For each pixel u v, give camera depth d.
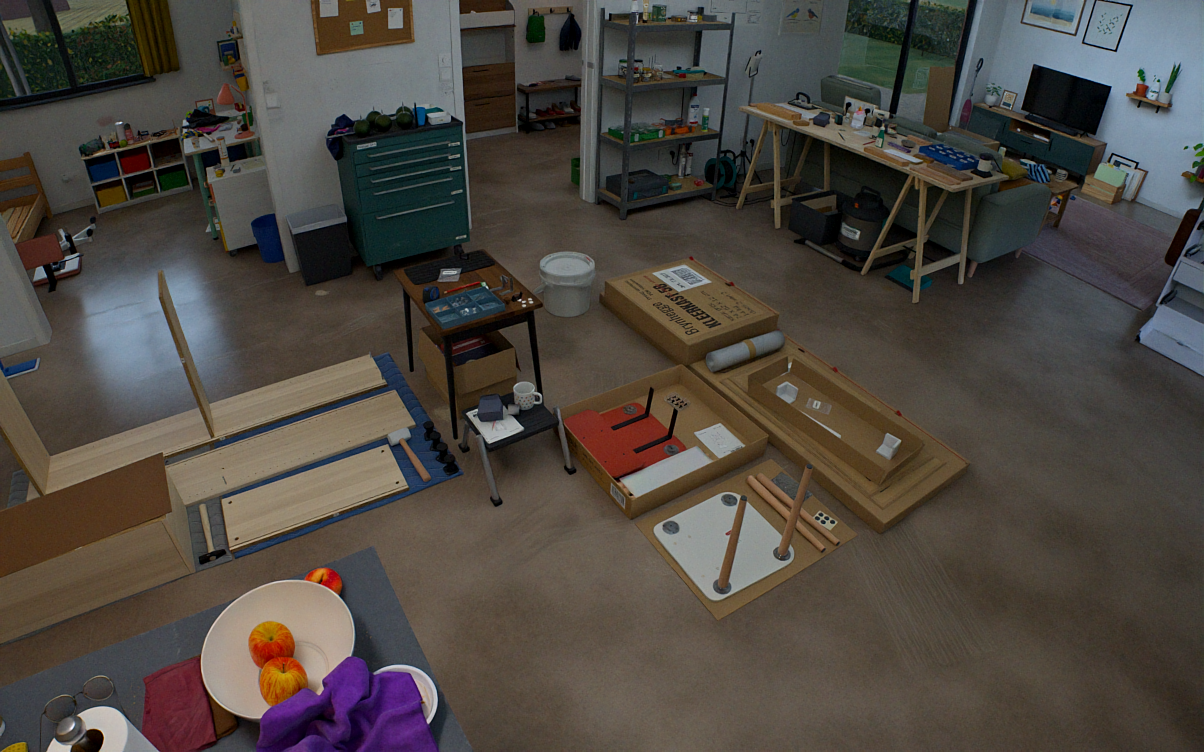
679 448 2.785
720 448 2.806
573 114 6.819
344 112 3.716
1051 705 1.813
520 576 2.243
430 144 3.624
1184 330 3.653
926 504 2.559
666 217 4.876
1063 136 6.371
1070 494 2.598
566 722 1.814
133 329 3.451
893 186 4.575
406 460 2.682
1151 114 5.823
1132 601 2.124
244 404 2.903
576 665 1.970
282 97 3.464
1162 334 3.756
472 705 1.842
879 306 3.893
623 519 2.475
